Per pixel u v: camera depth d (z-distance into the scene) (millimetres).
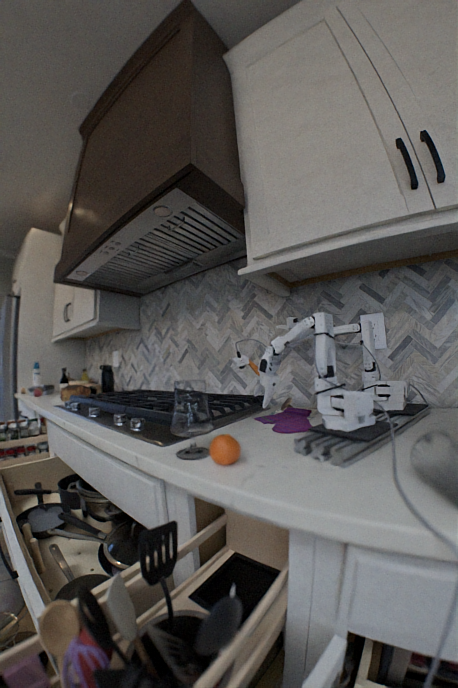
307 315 900
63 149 1340
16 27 543
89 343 2115
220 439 403
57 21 579
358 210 505
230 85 789
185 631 298
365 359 614
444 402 609
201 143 585
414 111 401
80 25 625
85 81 908
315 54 553
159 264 1180
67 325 1664
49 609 190
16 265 2225
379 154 472
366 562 214
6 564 405
